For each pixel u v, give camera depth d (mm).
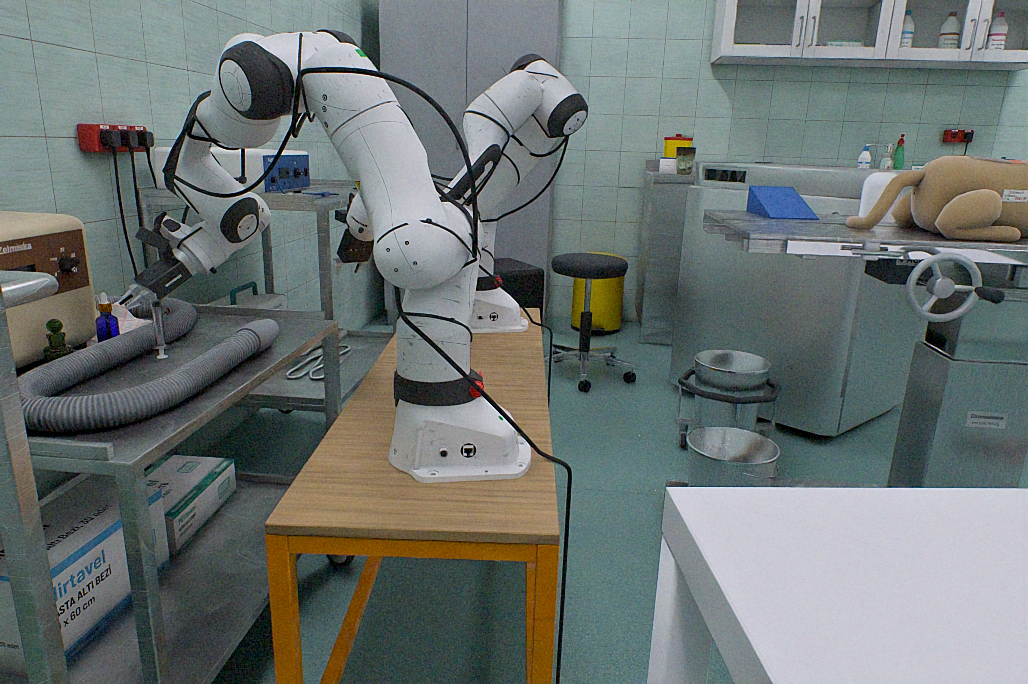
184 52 2028
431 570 1690
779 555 527
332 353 1558
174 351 1297
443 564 1716
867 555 530
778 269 2487
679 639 621
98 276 1722
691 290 2822
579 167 3973
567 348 3232
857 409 2571
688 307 2848
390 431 1161
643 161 3928
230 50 926
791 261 2447
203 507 1471
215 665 1097
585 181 3991
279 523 874
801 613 461
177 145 1179
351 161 934
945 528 573
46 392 1019
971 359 1621
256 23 2449
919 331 3501
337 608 1542
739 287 2620
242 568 1344
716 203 2657
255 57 917
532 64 1577
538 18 3366
